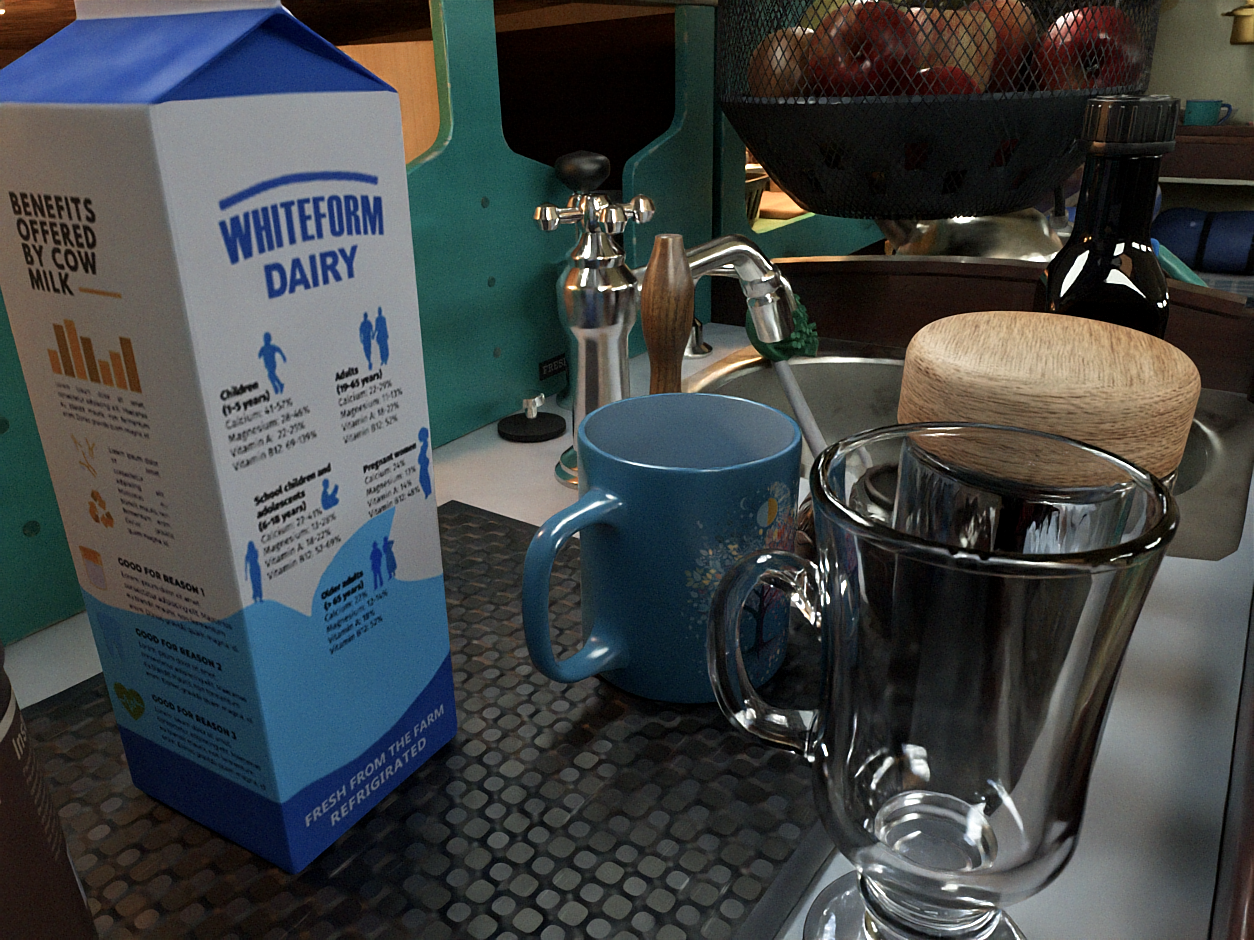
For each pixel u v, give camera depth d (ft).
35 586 1.440
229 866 1.003
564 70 3.044
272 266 0.807
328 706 0.975
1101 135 1.209
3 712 0.753
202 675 0.932
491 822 1.052
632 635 1.203
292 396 0.854
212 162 0.739
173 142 0.707
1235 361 2.286
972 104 1.886
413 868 0.994
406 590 1.047
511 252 2.189
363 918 0.937
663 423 1.358
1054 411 0.838
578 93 3.045
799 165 2.143
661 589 1.162
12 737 0.761
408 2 2.477
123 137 0.710
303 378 0.861
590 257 1.740
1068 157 2.118
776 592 1.212
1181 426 0.867
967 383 0.878
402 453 0.997
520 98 3.175
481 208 2.078
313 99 0.810
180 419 0.799
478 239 2.090
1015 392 0.850
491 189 2.092
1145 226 1.241
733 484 1.106
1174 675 1.277
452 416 2.137
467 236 2.060
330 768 0.996
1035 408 0.844
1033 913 0.931
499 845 1.020
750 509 1.129
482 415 2.222
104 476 0.894
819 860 0.988
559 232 2.321
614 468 1.132
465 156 2.006
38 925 0.786
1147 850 1.000
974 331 0.959
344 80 0.840
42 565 1.443
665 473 1.101
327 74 0.827
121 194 0.735
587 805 1.072
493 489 1.906
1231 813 0.984
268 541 0.863
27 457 1.392
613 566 1.183
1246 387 2.292
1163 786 1.086
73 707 1.263
